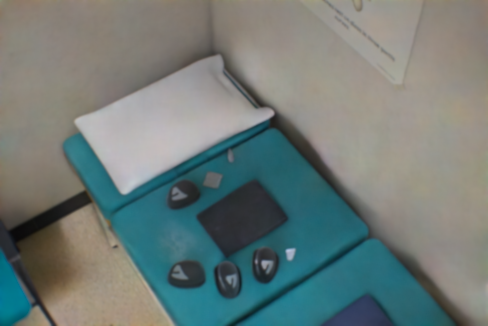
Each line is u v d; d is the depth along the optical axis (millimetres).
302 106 2231
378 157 1956
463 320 1955
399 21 1560
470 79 1442
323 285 1938
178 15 2428
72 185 2744
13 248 1977
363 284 1938
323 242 2029
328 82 2004
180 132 2172
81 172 2198
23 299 2119
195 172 2195
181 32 2503
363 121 1934
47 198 2702
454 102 1530
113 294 2620
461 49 1422
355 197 2208
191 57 2639
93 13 2176
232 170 2197
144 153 2125
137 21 2325
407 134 1766
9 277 2166
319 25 1891
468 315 1916
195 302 1902
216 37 2588
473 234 1708
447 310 2014
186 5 2417
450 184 1698
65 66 2264
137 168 2108
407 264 2107
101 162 2215
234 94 2397
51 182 2648
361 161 2058
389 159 1907
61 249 2746
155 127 2175
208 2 2475
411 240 2013
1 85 2143
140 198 2136
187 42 2563
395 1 1536
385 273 1961
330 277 1955
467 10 1347
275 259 1968
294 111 2302
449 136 1608
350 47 1807
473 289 1828
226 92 2335
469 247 1752
